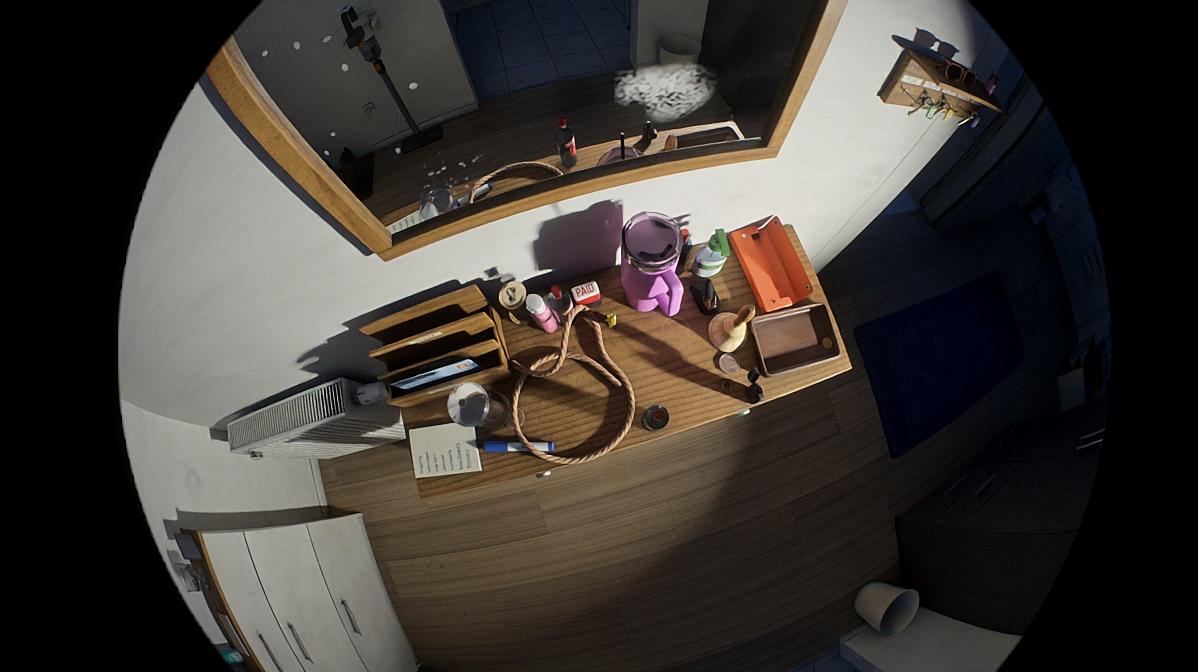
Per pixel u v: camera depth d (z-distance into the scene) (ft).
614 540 4.830
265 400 2.820
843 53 1.135
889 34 0.956
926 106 1.403
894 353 5.300
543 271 2.522
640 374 2.577
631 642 4.486
